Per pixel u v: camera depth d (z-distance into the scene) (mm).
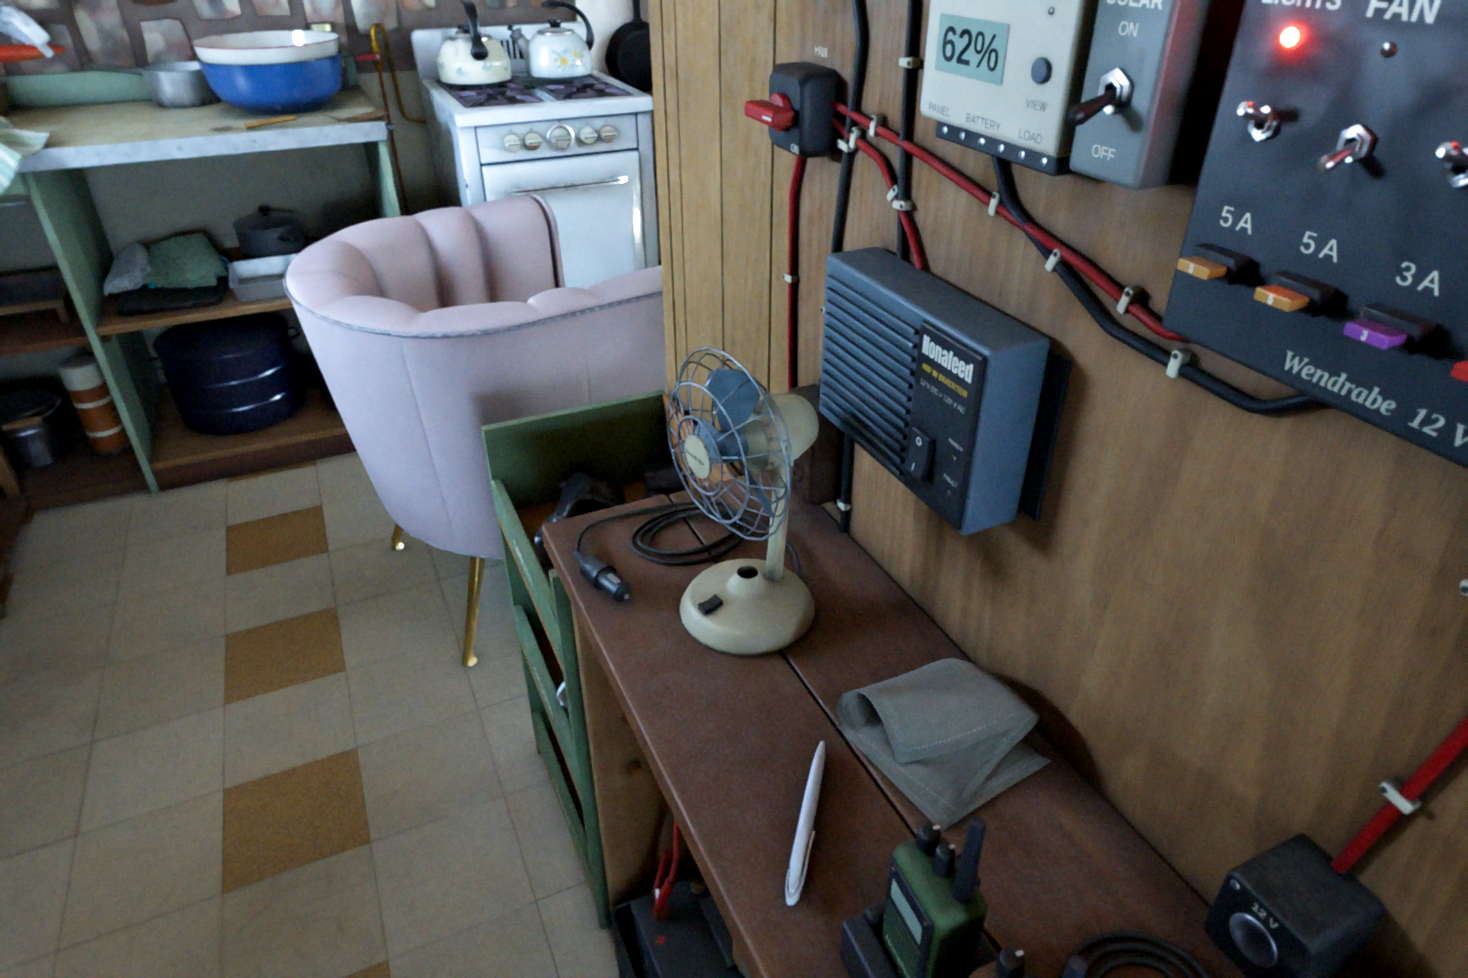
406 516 1839
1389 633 457
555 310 1577
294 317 2974
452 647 1985
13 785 1676
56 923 1450
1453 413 379
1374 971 509
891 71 723
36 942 1423
